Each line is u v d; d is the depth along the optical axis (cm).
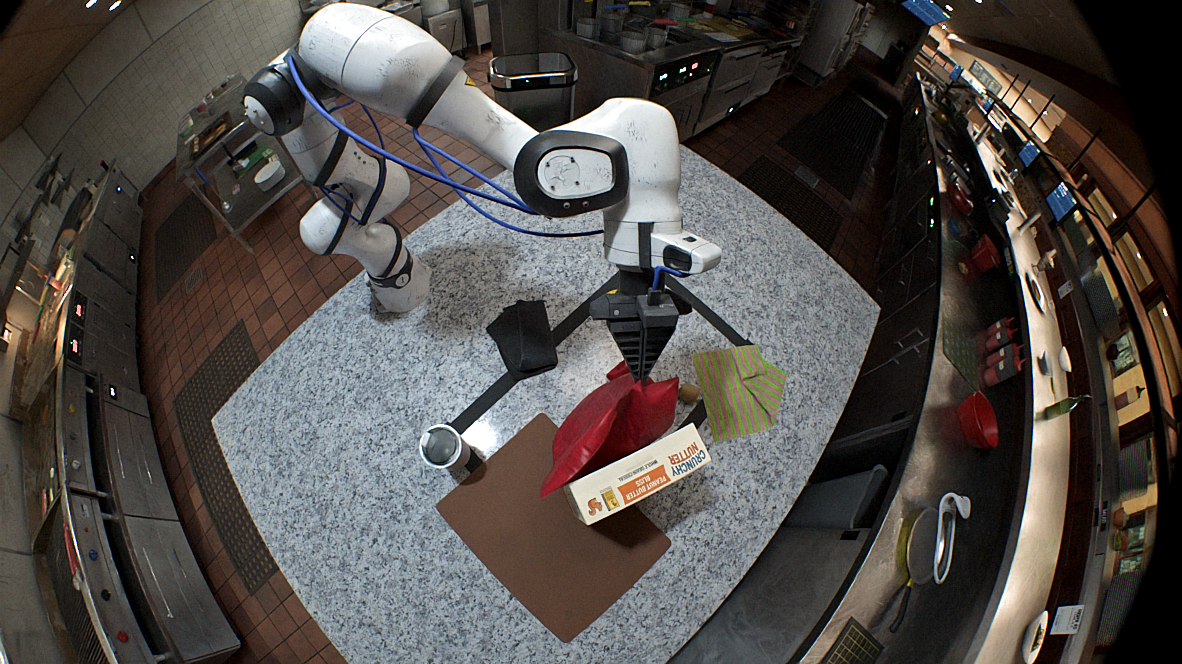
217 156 141.2
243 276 197.3
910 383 85.0
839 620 50.9
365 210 60.4
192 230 222.7
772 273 97.4
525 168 31.4
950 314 82.2
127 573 67.7
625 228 34.8
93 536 56.5
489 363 86.4
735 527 71.1
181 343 178.1
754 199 109.7
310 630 119.6
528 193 32.7
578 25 141.5
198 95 247.0
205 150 126.6
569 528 72.0
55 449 56.3
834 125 284.4
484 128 38.6
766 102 285.4
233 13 198.0
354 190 57.6
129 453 108.4
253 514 70.0
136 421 127.2
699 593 65.7
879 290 152.4
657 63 129.8
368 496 74.0
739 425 80.1
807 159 247.2
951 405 69.0
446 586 67.0
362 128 256.0
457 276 95.8
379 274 77.6
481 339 88.7
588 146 29.4
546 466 77.1
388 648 60.2
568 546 70.5
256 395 82.5
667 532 71.5
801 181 232.9
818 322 91.2
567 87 140.9
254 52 269.6
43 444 54.7
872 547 56.8
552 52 142.5
